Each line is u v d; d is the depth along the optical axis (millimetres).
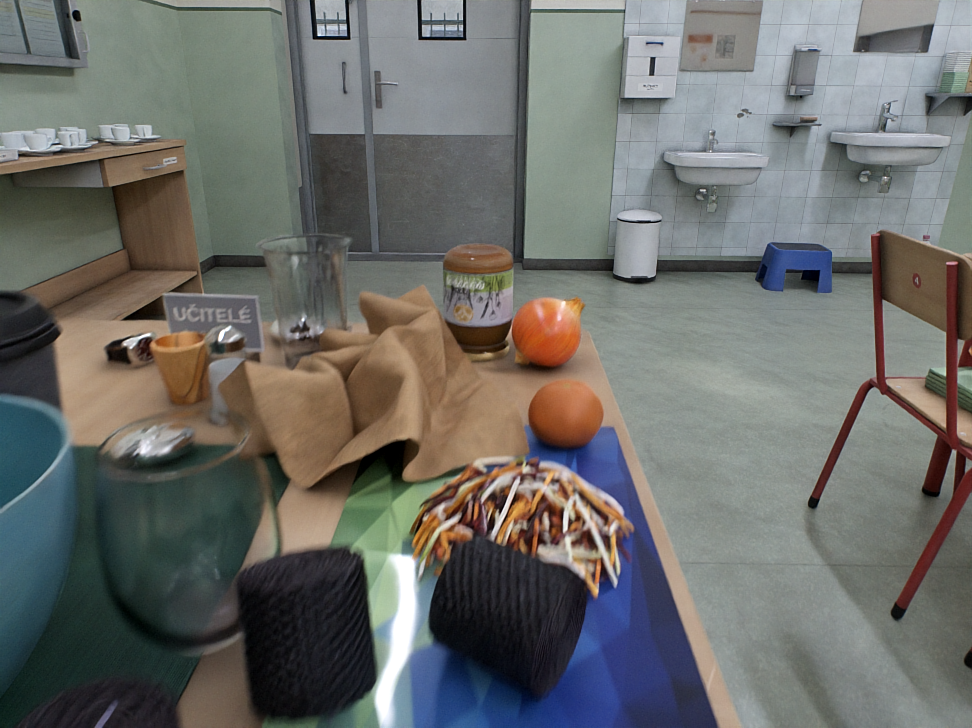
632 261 3798
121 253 3065
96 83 2895
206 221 4010
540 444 575
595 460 551
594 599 399
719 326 3119
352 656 305
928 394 1488
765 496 1793
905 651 1294
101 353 771
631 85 3582
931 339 2971
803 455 2000
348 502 492
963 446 1288
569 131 3813
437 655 358
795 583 1473
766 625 1355
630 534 458
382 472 531
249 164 3909
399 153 4210
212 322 715
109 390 676
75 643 362
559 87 3728
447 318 754
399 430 481
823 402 2349
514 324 722
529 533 405
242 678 344
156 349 619
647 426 2169
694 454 2001
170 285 2899
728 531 1647
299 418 513
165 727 251
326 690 297
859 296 3607
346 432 543
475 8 3905
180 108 3664
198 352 630
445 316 758
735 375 2571
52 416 345
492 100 4088
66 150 2245
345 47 3993
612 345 2872
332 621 299
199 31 3653
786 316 3269
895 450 2032
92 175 2373
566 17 3599
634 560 432
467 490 438
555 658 331
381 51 3998
